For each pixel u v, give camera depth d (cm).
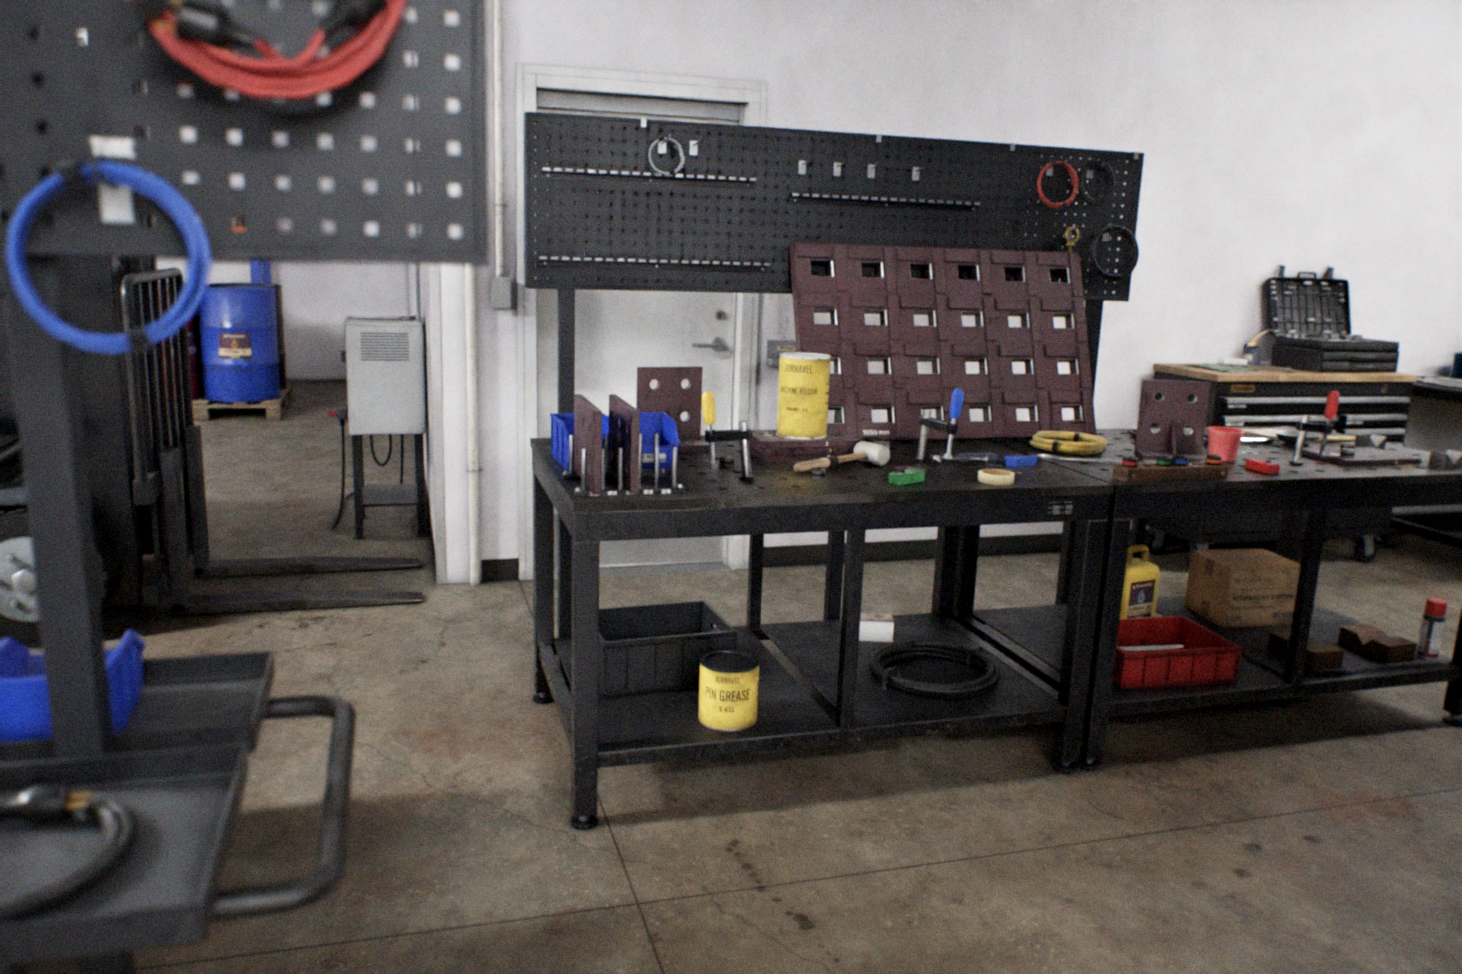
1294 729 359.8
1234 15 530.3
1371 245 581.8
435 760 319.2
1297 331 569.4
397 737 333.0
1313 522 332.6
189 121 97.1
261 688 125.9
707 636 322.0
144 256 98.3
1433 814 305.9
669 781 311.6
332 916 244.2
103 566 393.9
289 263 1102.7
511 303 465.1
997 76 503.4
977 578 517.1
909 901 257.5
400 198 103.3
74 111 94.5
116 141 95.7
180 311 94.6
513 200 456.4
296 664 386.5
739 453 334.5
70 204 95.9
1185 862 277.8
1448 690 367.9
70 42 93.3
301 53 98.4
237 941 234.2
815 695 375.2
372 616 437.9
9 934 81.7
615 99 464.6
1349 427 578.5
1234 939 246.5
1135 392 560.3
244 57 89.9
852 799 304.8
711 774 316.6
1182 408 349.4
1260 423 524.1
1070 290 383.8
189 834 100.5
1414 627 466.5
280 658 391.4
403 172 102.9
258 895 93.8
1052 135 517.2
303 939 235.8
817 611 462.4
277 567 485.8
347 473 697.8
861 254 362.6
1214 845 286.4
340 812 107.6
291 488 651.9
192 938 85.6
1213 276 558.5
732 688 294.0
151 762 109.6
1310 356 538.7
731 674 293.1
